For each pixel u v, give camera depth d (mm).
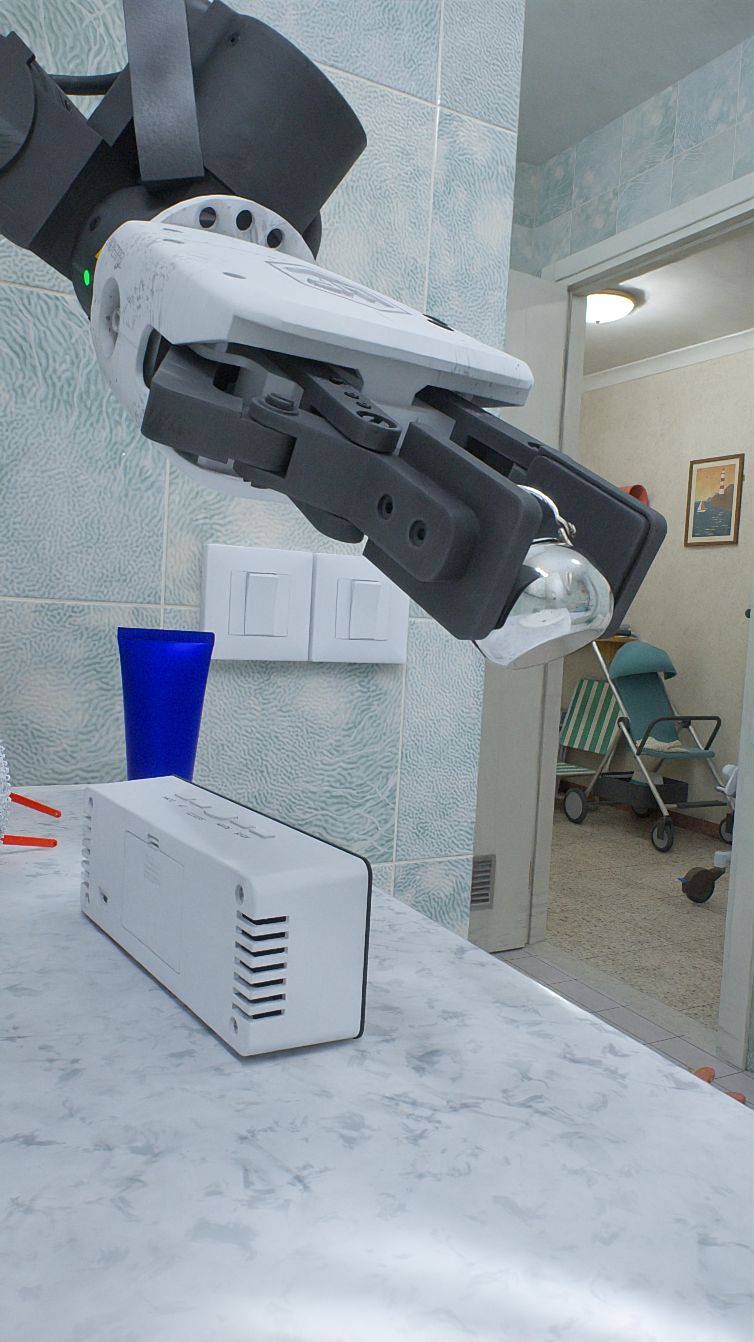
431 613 201
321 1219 213
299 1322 182
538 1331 183
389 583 766
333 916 289
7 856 489
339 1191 224
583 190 2824
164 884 329
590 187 2797
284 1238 206
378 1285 193
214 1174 228
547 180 2975
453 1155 241
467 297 794
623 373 5330
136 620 683
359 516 208
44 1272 192
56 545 653
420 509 193
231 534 712
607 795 4779
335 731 767
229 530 711
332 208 730
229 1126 249
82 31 635
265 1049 281
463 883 839
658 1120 264
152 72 309
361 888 294
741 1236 215
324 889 287
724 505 4713
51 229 326
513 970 370
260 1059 286
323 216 727
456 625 195
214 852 303
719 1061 2288
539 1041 309
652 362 5118
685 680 4925
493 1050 301
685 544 4920
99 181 329
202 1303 186
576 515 221
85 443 657
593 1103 271
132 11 313
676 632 4985
